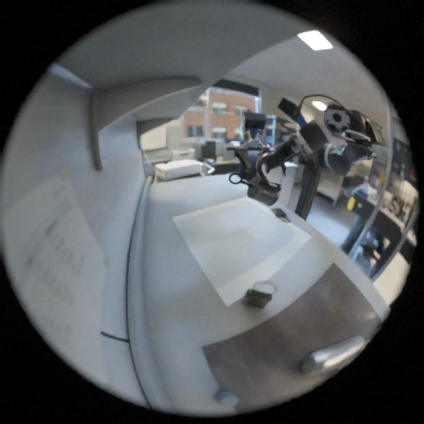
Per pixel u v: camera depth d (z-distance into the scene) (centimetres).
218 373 8.1
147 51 5.6
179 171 89.6
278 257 30.1
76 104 7.2
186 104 32.4
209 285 24.9
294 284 22.4
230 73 184.1
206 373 8.2
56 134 5.6
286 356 8.5
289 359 7.6
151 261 30.0
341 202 247.6
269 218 45.8
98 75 6.2
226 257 31.6
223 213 49.3
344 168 28.4
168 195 64.0
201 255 32.3
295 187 326.0
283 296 20.5
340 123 11.4
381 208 46.8
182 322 17.4
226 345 13.1
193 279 26.2
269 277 25.3
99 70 5.3
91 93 9.6
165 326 16.2
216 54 7.9
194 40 5.1
